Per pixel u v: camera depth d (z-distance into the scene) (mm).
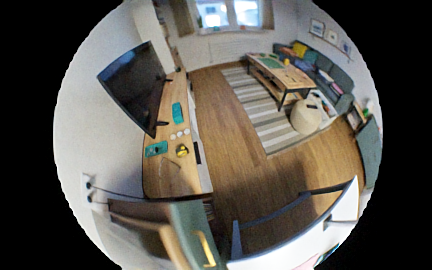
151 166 616
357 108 500
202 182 627
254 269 115
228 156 1105
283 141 1082
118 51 370
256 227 699
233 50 1771
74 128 123
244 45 1680
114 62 260
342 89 776
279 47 1602
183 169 585
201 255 179
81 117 172
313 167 861
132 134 613
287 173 911
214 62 1964
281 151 1038
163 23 881
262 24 1134
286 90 959
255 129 1207
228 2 747
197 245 205
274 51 1753
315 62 1159
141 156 660
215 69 2044
